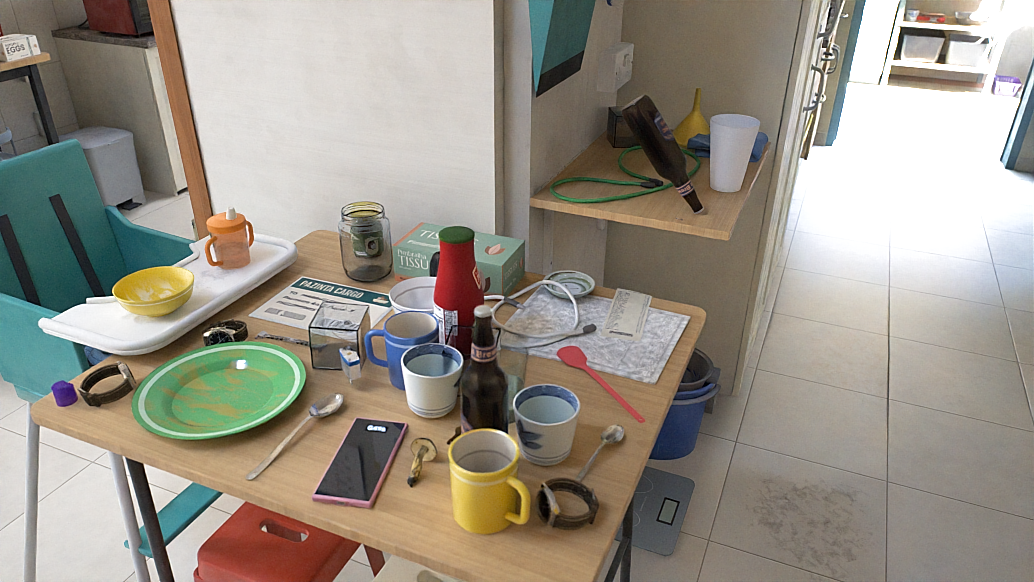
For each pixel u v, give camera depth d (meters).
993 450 2.160
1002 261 3.212
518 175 1.486
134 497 1.967
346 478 0.965
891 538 1.871
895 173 4.138
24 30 3.461
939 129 4.854
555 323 1.310
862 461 2.114
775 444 2.173
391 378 1.148
